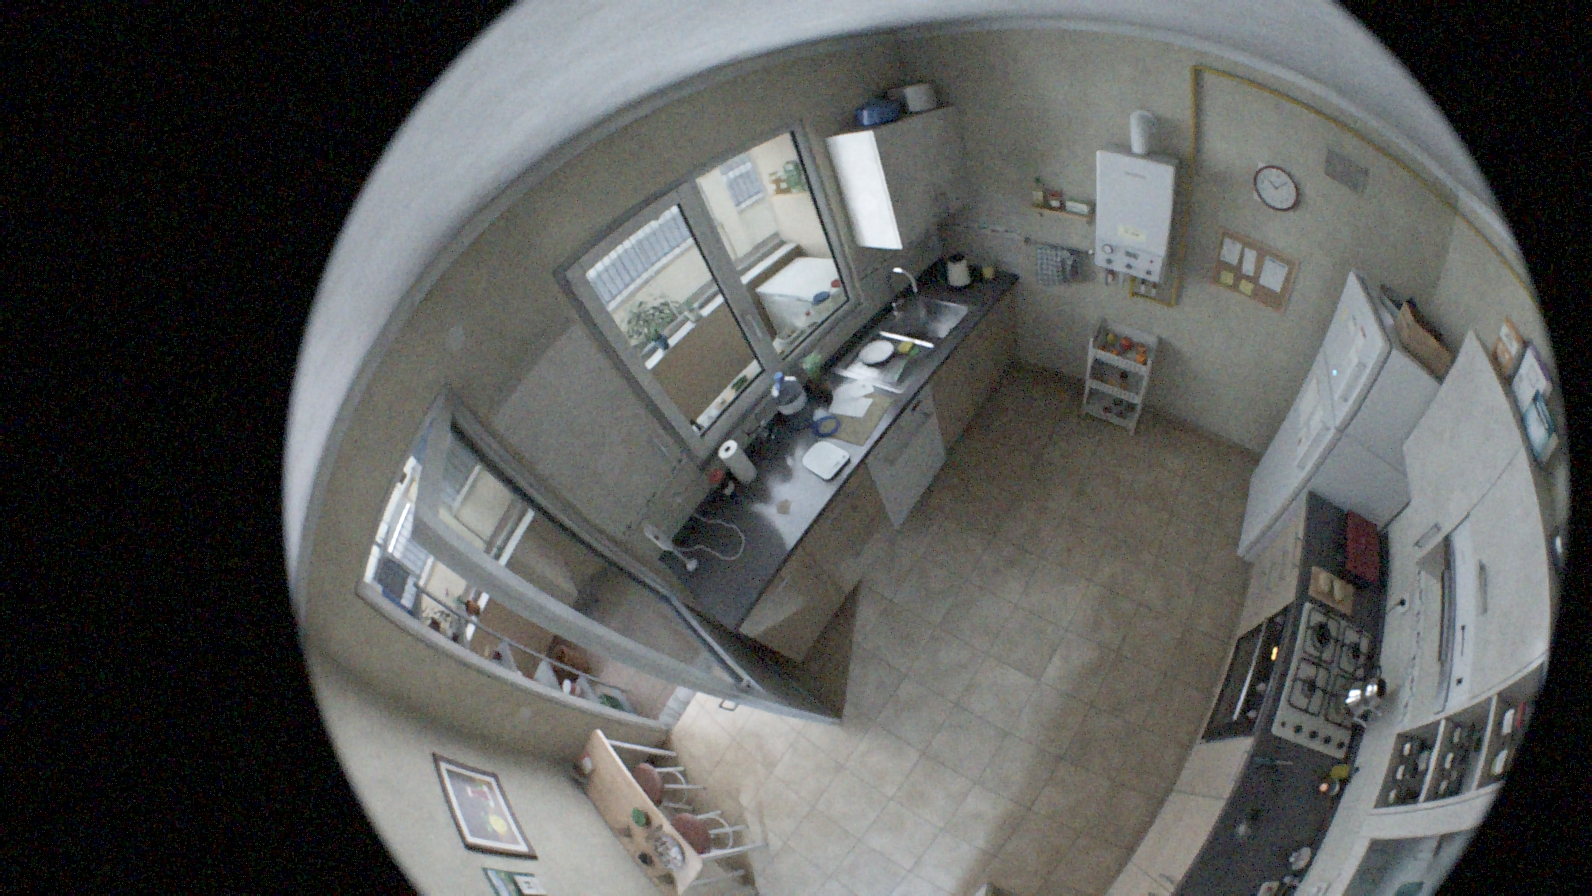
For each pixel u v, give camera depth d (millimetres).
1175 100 1167
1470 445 462
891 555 2817
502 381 953
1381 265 996
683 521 2024
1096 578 2495
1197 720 1904
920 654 2446
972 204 2465
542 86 183
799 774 2138
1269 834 854
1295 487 1641
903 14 855
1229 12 248
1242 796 996
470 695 963
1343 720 950
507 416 836
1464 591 414
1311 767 939
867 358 2493
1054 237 2368
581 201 911
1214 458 2756
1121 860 1566
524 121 252
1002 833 1807
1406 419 906
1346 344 1187
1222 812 1001
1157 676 2106
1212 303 2049
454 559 444
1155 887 1055
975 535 2792
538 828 869
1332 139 707
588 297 1160
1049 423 3163
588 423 1126
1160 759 1845
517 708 1239
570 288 1085
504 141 257
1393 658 896
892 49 1539
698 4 236
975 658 2381
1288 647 1245
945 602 2592
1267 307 1785
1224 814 982
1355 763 812
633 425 1293
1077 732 2045
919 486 2818
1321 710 1036
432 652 772
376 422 437
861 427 2202
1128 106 1354
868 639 2544
